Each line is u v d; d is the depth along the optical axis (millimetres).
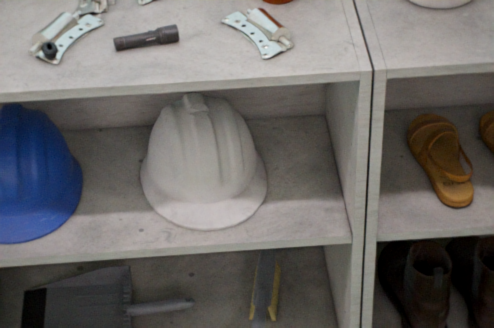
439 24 1940
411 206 2109
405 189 2146
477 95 2334
